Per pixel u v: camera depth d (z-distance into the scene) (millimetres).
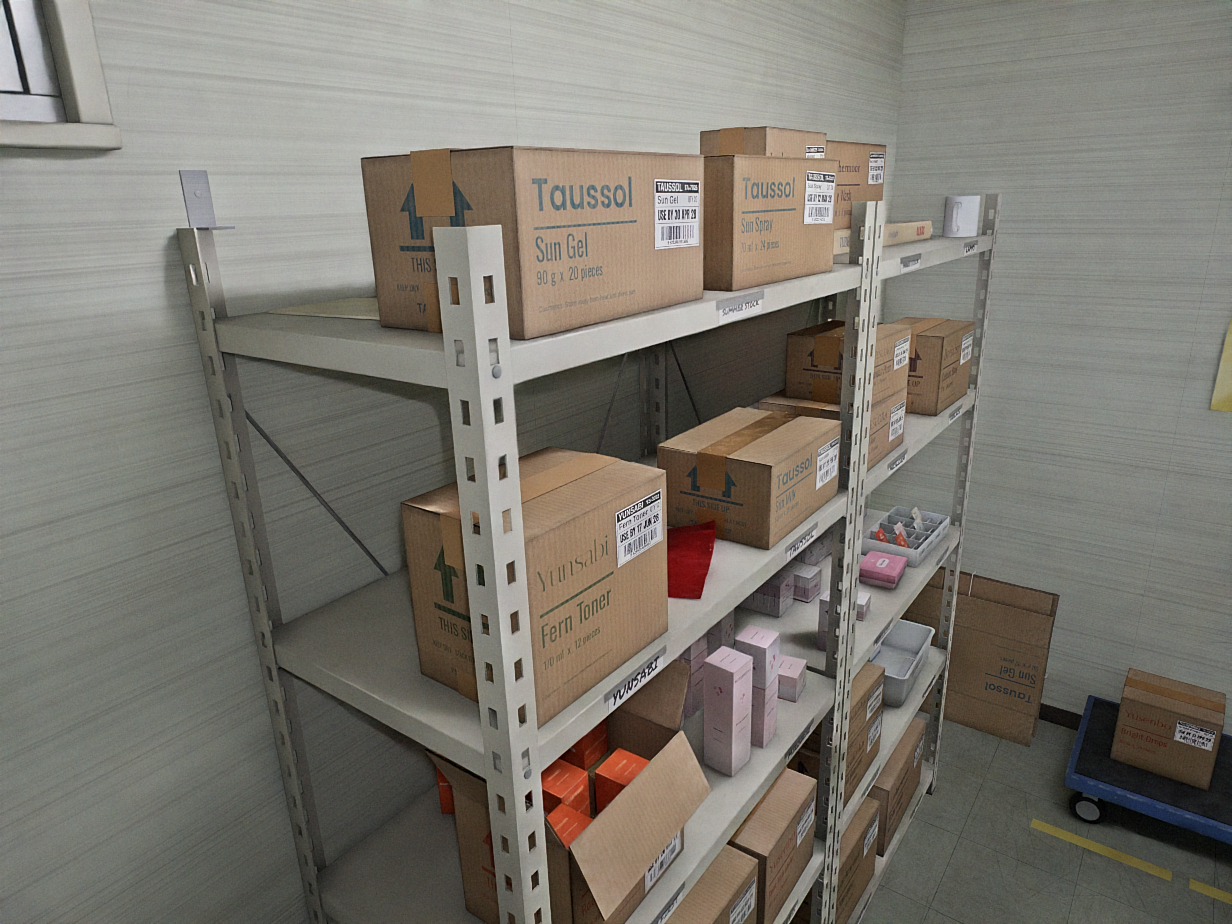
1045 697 2831
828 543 2106
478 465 673
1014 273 2531
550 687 824
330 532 1100
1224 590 2423
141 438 881
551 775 1050
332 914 1116
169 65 844
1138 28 2191
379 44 1040
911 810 2334
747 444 1270
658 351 1621
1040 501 2666
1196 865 2228
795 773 1625
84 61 772
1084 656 2715
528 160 670
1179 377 2347
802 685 1540
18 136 732
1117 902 2121
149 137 840
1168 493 2442
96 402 839
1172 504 2444
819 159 1132
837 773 1652
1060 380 2535
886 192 2637
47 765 857
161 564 921
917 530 2141
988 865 2249
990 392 2668
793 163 1075
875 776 1908
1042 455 2625
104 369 840
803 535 1280
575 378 1478
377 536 1166
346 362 750
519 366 684
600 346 772
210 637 983
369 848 1198
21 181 757
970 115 2486
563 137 1348
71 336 811
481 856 1027
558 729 821
